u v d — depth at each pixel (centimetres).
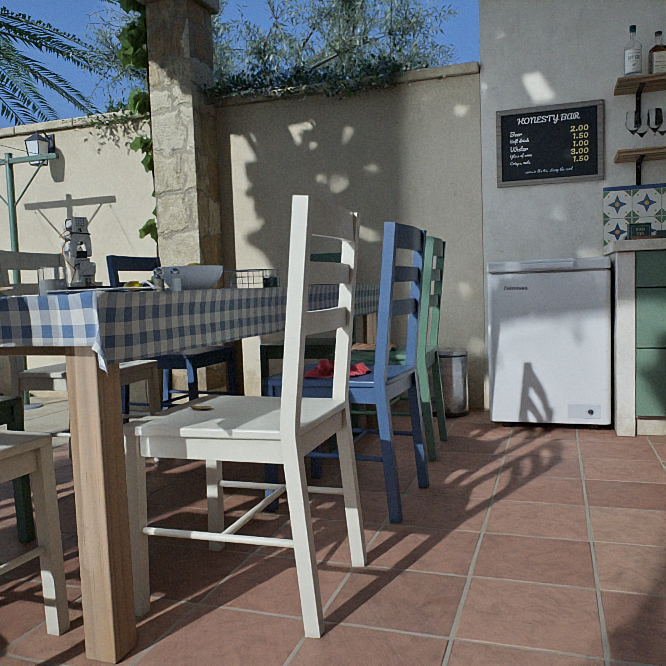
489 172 378.3
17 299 128.4
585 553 180.6
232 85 414.5
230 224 433.0
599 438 308.0
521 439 311.4
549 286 320.0
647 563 173.0
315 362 422.2
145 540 155.2
